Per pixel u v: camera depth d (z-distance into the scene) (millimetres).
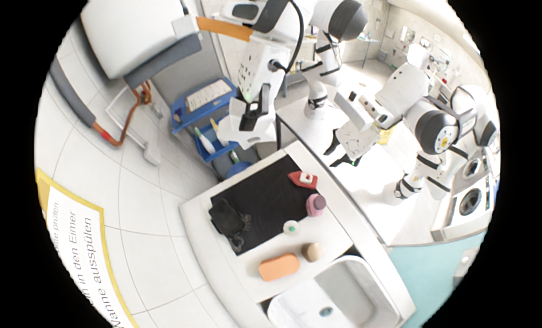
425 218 846
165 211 380
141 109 479
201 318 149
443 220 579
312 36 1651
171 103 830
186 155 899
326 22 155
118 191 209
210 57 828
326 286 394
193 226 434
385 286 210
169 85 800
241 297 284
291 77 2141
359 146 290
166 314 88
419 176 344
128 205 225
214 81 898
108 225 128
